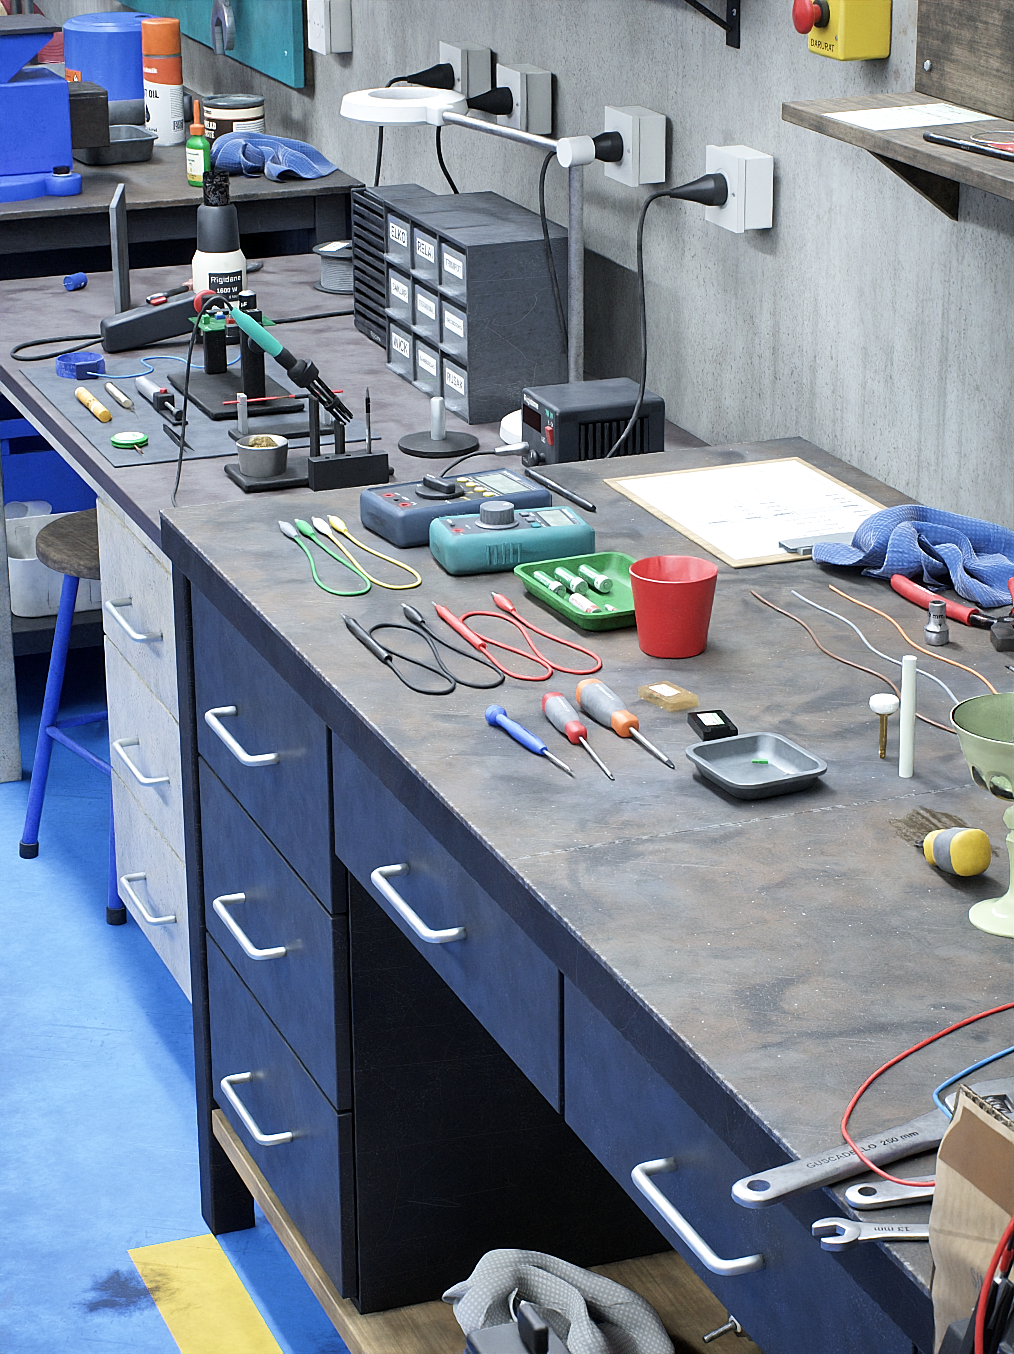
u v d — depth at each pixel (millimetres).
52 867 4450
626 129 3713
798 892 2292
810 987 2139
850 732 2602
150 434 3765
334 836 2840
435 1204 2998
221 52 5229
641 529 3151
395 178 4699
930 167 2801
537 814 2438
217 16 5201
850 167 3304
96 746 4903
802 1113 1967
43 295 4496
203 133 4769
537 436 3555
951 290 3133
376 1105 2939
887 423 3300
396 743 2587
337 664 2774
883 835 2392
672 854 2361
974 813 2432
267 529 3163
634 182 3720
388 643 2827
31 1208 3530
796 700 2676
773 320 3529
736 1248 2057
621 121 3724
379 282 4204
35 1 6809
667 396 3840
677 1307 3017
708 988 2139
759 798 2459
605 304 3988
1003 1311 1450
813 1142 1931
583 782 2501
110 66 5285
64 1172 3608
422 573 3021
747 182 3448
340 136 4923
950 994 2127
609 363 4001
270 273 4623
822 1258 1929
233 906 3203
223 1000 3295
